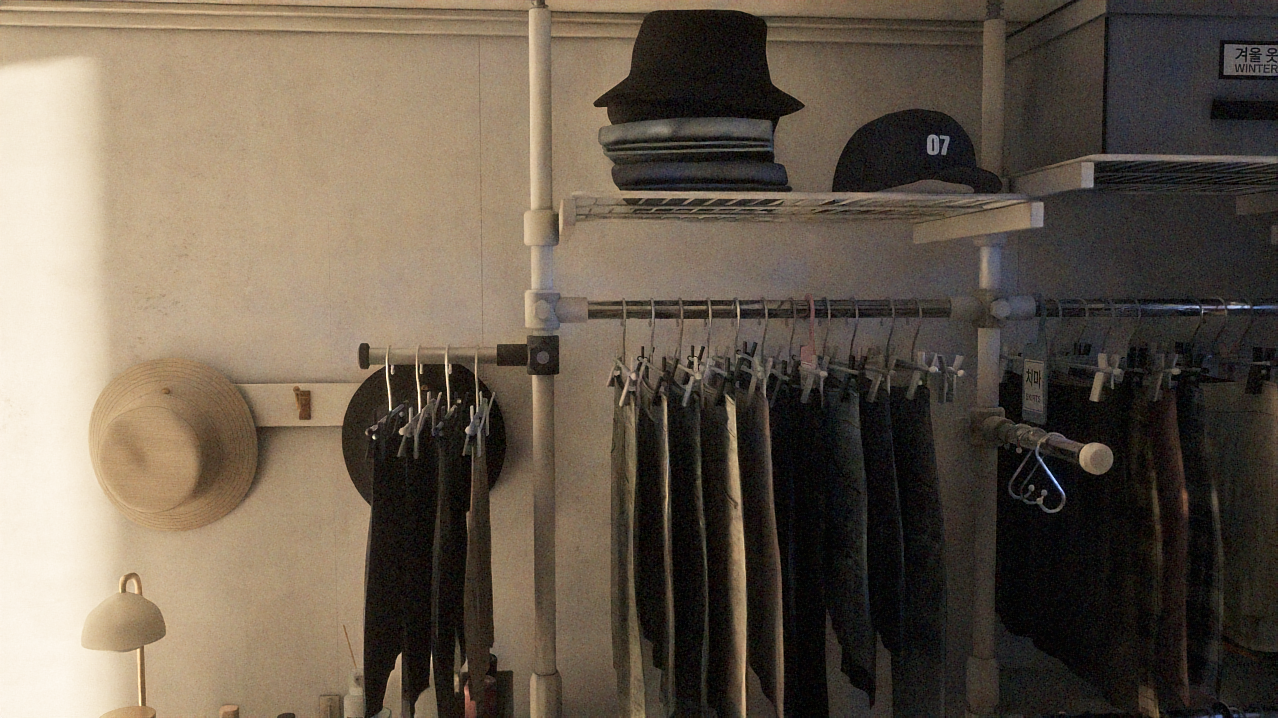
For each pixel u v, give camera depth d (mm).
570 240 1816
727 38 1296
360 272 1785
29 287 1736
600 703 1872
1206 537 1320
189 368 1734
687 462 1315
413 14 1738
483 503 1414
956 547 1917
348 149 1771
